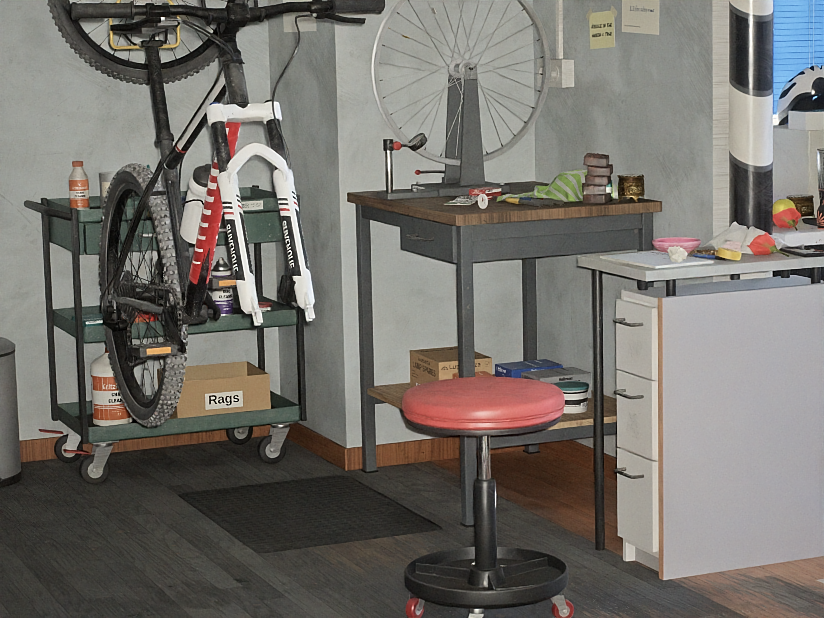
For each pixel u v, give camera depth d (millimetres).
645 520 5026
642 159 5756
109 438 6114
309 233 6416
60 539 5520
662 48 5604
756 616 4690
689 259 5014
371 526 5560
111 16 4190
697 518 5016
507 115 6327
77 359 6069
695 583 4966
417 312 6293
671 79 5573
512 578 4731
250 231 6196
